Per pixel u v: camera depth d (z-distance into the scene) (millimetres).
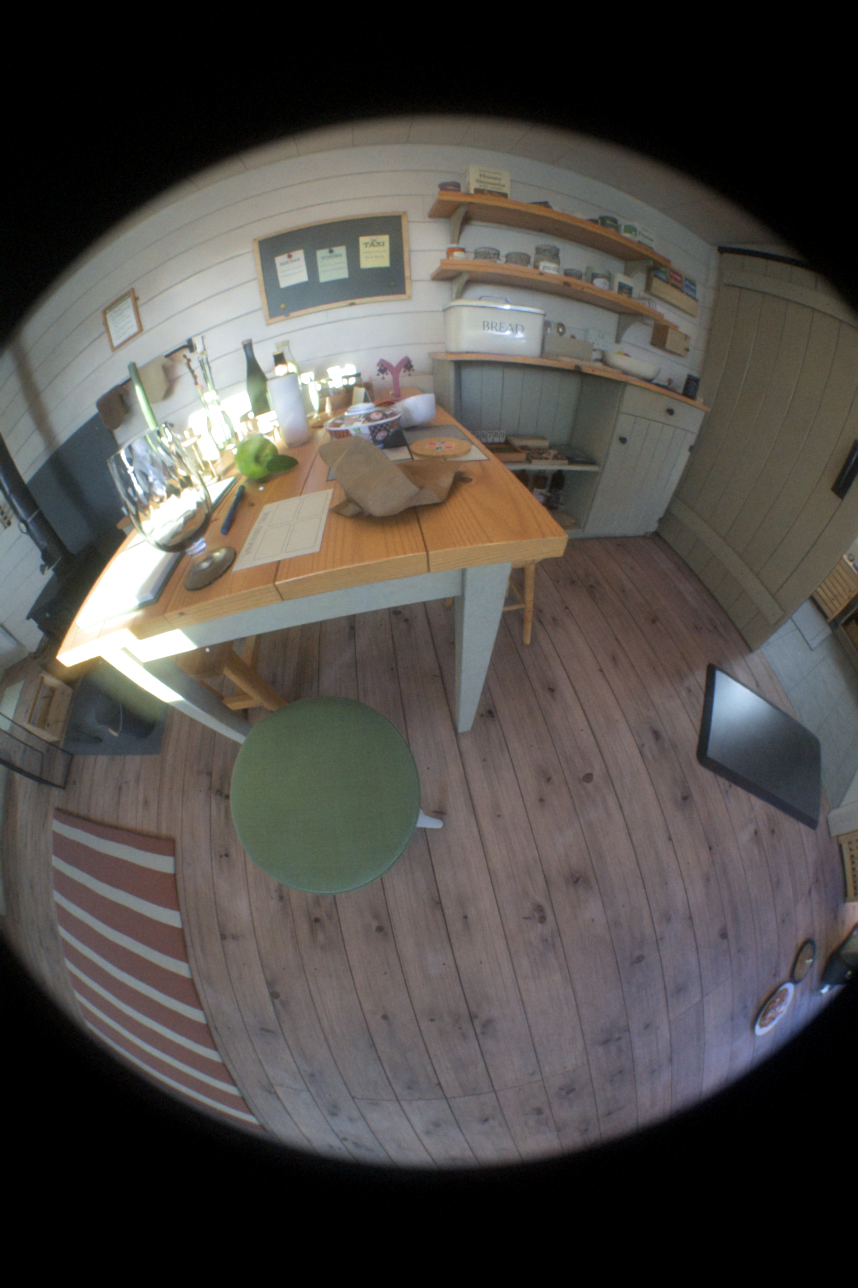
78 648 219
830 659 943
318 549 276
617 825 709
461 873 670
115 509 870
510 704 968
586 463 1114
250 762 395
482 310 562
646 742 853
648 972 392
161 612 241
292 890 620
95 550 772
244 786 372
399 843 340
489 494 332
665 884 567
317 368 805
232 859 652
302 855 320
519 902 609
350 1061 255
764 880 447
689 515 1262
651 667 1022
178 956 376
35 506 405
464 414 1094
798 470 529
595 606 1210
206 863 626
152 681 376
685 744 829
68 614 634
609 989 389
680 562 1414
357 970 485
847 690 787
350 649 1112
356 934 557
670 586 1291
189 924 476
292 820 348
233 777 383
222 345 581
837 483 346
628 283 462
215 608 255
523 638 1085
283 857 316
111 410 489
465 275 502
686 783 748
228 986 365
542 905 597
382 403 593
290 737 422
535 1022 357
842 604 948
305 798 368
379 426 378
